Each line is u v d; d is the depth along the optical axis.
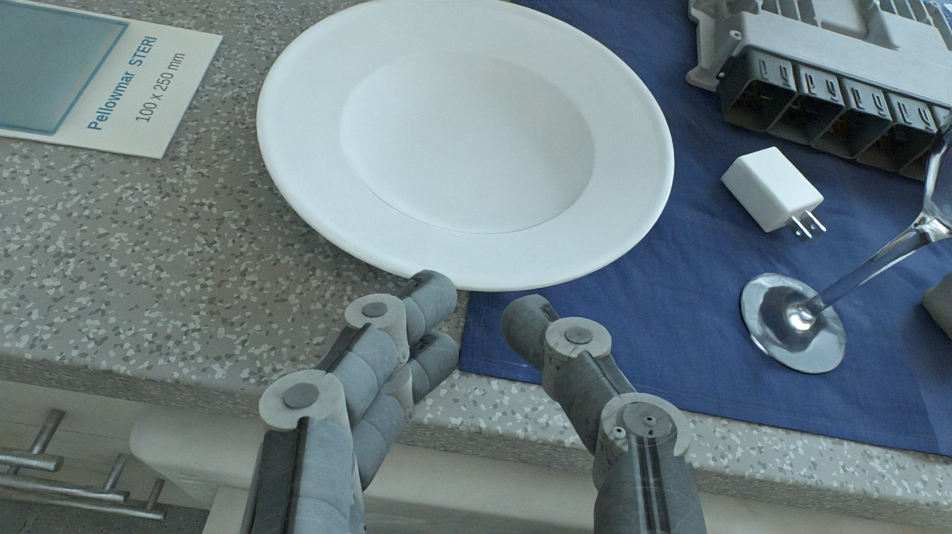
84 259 0.229
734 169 0.316
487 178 0.285
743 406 0.247
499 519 0.270
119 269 0.229
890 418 0.258
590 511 0.261
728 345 0.264
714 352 0.260
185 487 0.293
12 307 0.213
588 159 0.280
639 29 0.406
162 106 0.280
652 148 0.271
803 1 0.414
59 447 0.547
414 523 0.312
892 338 0.281
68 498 0.610
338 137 0.257
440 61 0.307
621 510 0.088
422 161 0.285
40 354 0.205
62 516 0.917
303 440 0.087
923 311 0.300
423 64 0.304
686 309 0.271
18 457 0.397
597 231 0.239
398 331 0.119
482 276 0.213
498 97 0.313
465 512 0.264
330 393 0.097
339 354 0.110
